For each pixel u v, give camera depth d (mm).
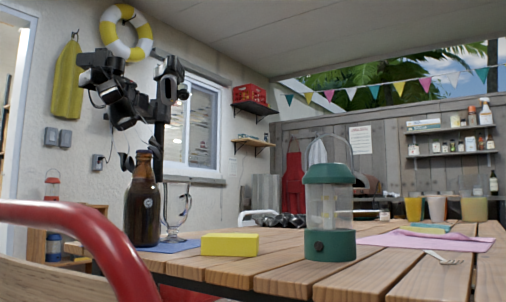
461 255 577
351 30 3169
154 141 754
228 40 3409
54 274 223
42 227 228
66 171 2219
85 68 877
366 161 3660
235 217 3694
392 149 3517
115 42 2457
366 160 3662
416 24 3007
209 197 3378
